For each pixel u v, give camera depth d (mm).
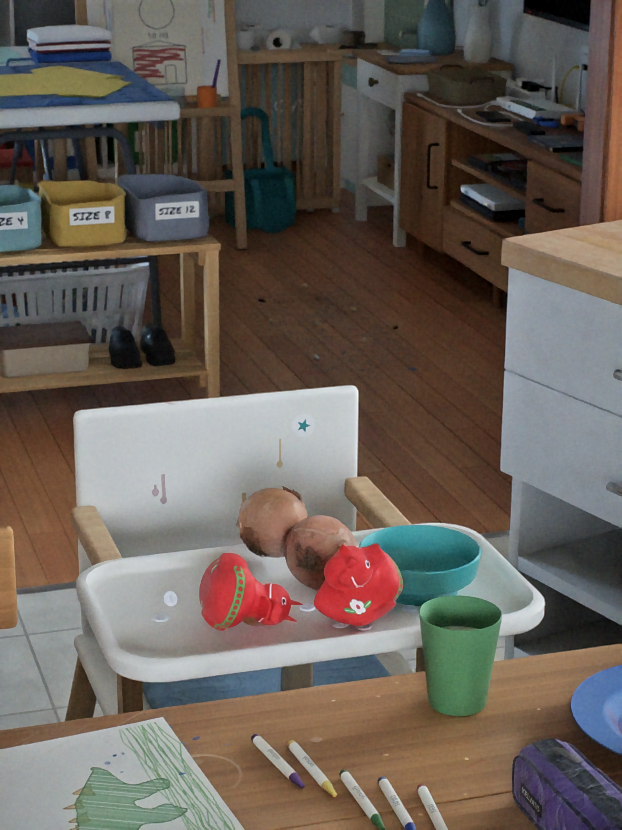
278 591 1768
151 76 6145
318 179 6813
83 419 2073
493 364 5100
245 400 2126
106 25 6083
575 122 5465
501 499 4146
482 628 1657
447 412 4712
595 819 1376
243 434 2137
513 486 2719
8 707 3205
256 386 4905
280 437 2152
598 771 1444
